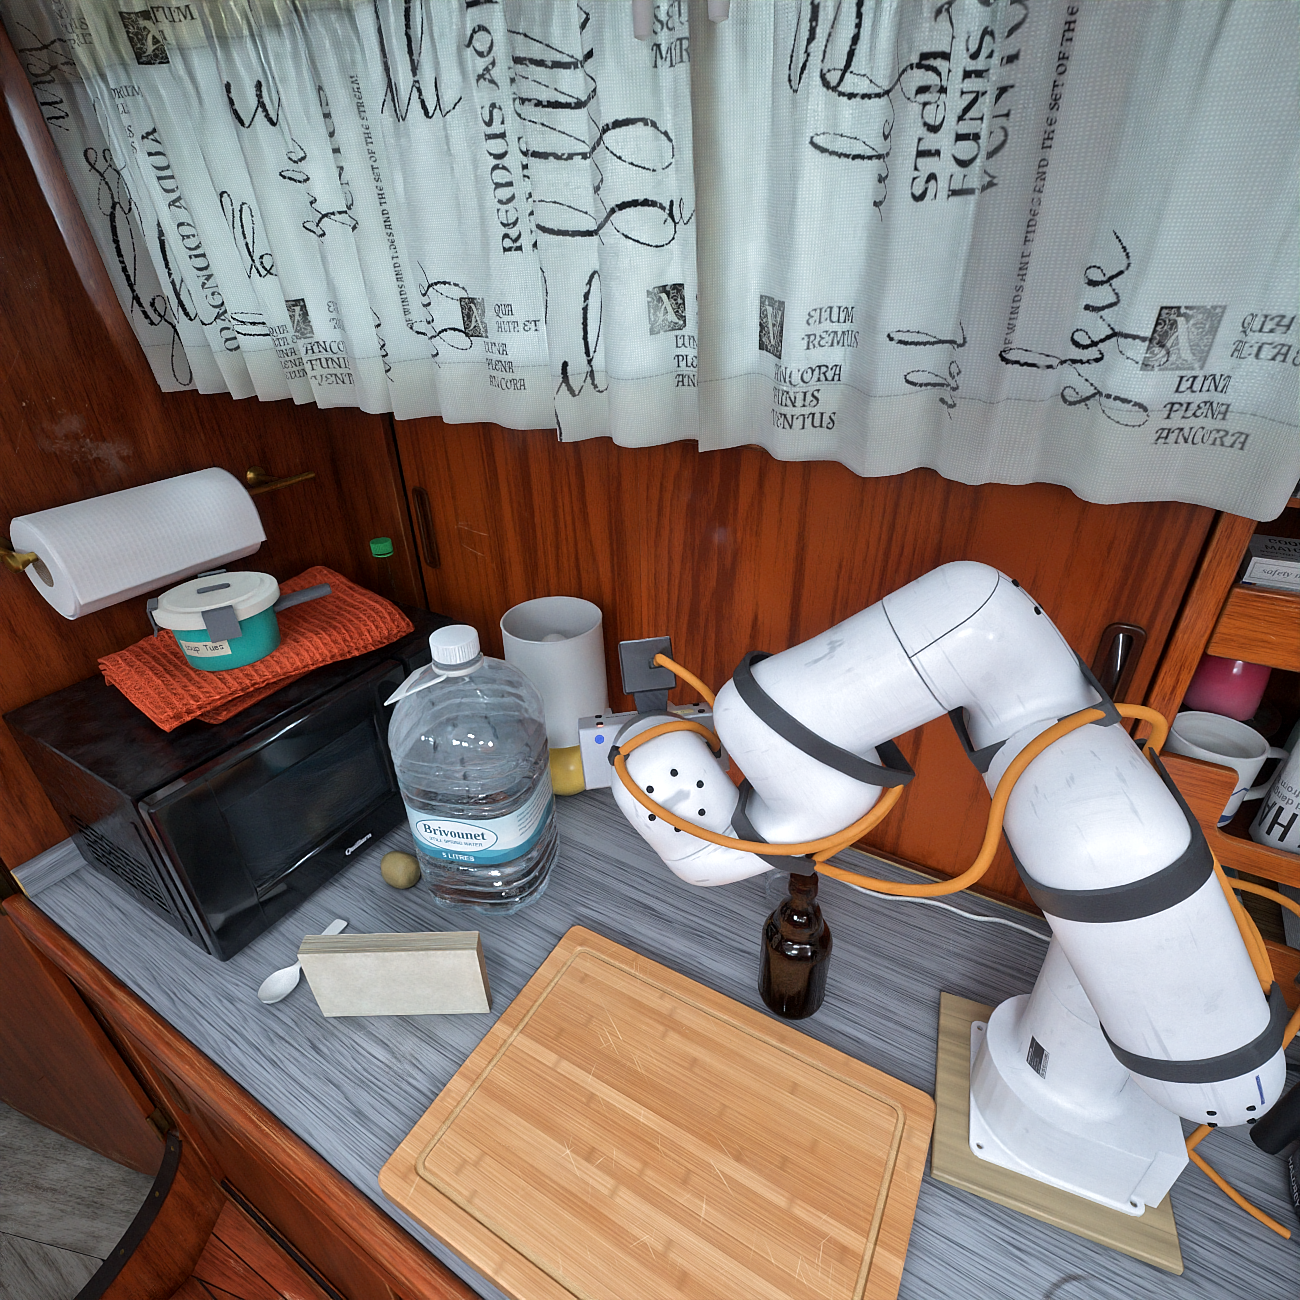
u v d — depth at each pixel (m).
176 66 0.575
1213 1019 0.364
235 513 0.899
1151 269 0.340
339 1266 0.997
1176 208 0.324
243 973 0.797
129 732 0.786
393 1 0.472
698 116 0.400
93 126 0.697
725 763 0.600
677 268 0.479
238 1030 0.739
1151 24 0.317
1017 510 0.656
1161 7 0.313
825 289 0.429
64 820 0.893
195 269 0.705
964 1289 0.540
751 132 0.416
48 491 0.831
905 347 0.409
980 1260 0.555
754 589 0.841
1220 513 0.577
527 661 0.885
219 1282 1.272
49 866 0.910
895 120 0.358
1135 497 0.391
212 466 0.982
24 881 0.890
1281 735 0.852
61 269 0.793
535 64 0.432
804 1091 0.648
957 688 0.401
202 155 0.611
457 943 0.697
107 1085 1.157
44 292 0.785
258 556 1.070
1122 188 0.347
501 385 0.583
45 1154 1.469
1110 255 0.359
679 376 0.518
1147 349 0.352
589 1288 0.530
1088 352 0.383
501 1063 0.679
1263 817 0.689
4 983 1.076
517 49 0.425
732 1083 0.656
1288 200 0.318
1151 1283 0.540
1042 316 0.376
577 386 0.537
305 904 0.880
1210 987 0.354
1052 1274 0.547
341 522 1.179
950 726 0.787
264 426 1.030
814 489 0.748
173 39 0.567
